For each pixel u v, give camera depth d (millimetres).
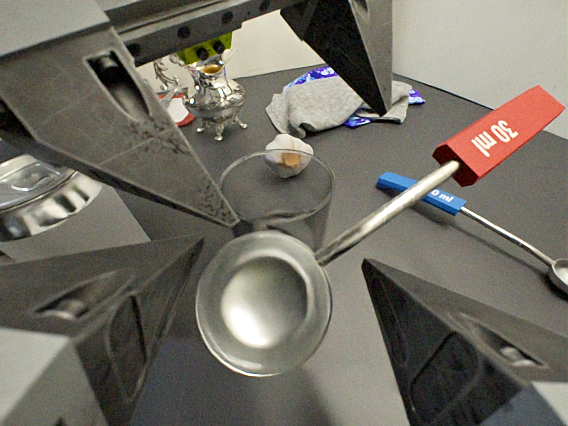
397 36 573
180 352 171
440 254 216
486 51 412
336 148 360
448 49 474
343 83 467
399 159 329
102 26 60
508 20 369
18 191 123
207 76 345
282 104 470
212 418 143
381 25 109
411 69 565
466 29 433
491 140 97
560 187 269
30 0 55
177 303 74
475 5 407
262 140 393
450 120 405
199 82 353
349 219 255
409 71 572
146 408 148
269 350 88
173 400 151
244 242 92
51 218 120
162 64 310
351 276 206
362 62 110
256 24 600
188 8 85
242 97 377
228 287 97
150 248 72
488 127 100
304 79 541
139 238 176
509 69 387
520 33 360
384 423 137
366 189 288
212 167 344
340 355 164
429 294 69
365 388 149
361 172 313
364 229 87
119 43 63
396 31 573
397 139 369
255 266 101
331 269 213
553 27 322
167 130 70
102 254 62
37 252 125
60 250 129
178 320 188
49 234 122
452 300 67
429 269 206
